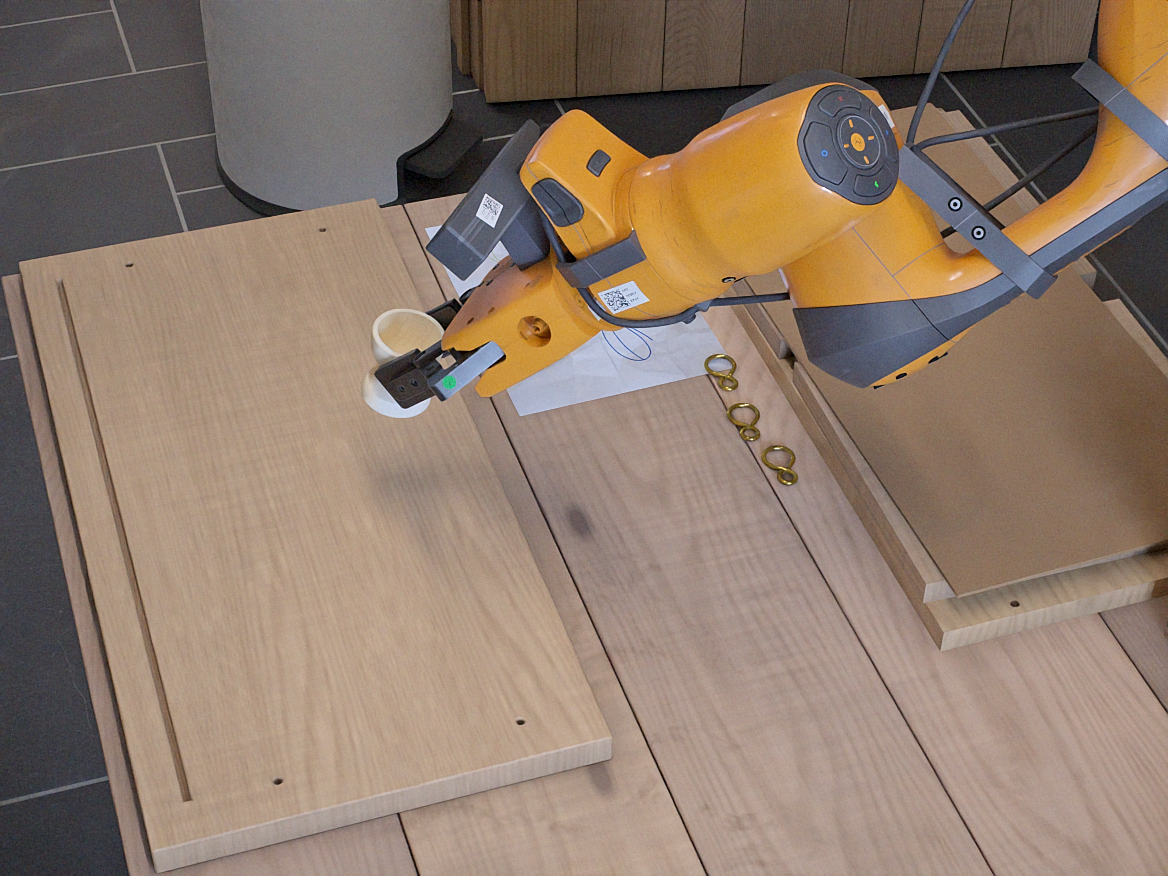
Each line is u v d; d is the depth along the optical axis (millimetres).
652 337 1616
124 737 1322
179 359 1554
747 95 3312
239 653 1345
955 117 1779
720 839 1272
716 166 1166
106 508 1439
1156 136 1184
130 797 1288
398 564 1405
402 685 1328
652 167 1215
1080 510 1429
